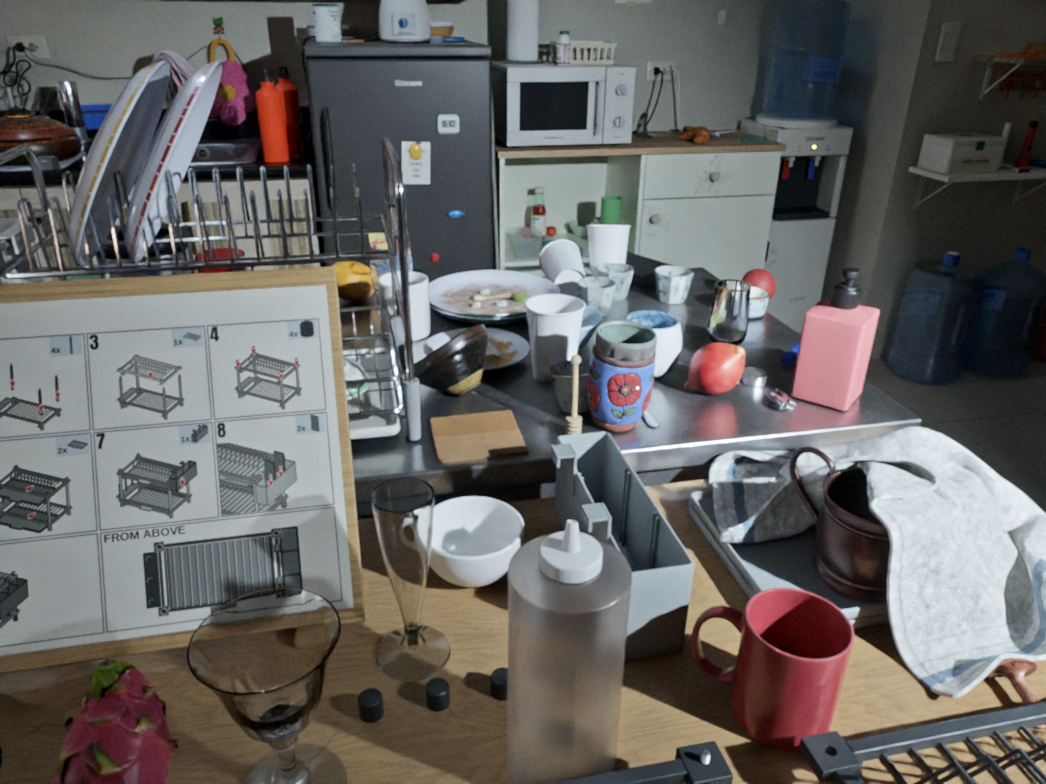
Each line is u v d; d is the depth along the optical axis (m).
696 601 0.765
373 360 1.139
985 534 0.776
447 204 2.459
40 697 0.651
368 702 0.626
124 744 0.523
